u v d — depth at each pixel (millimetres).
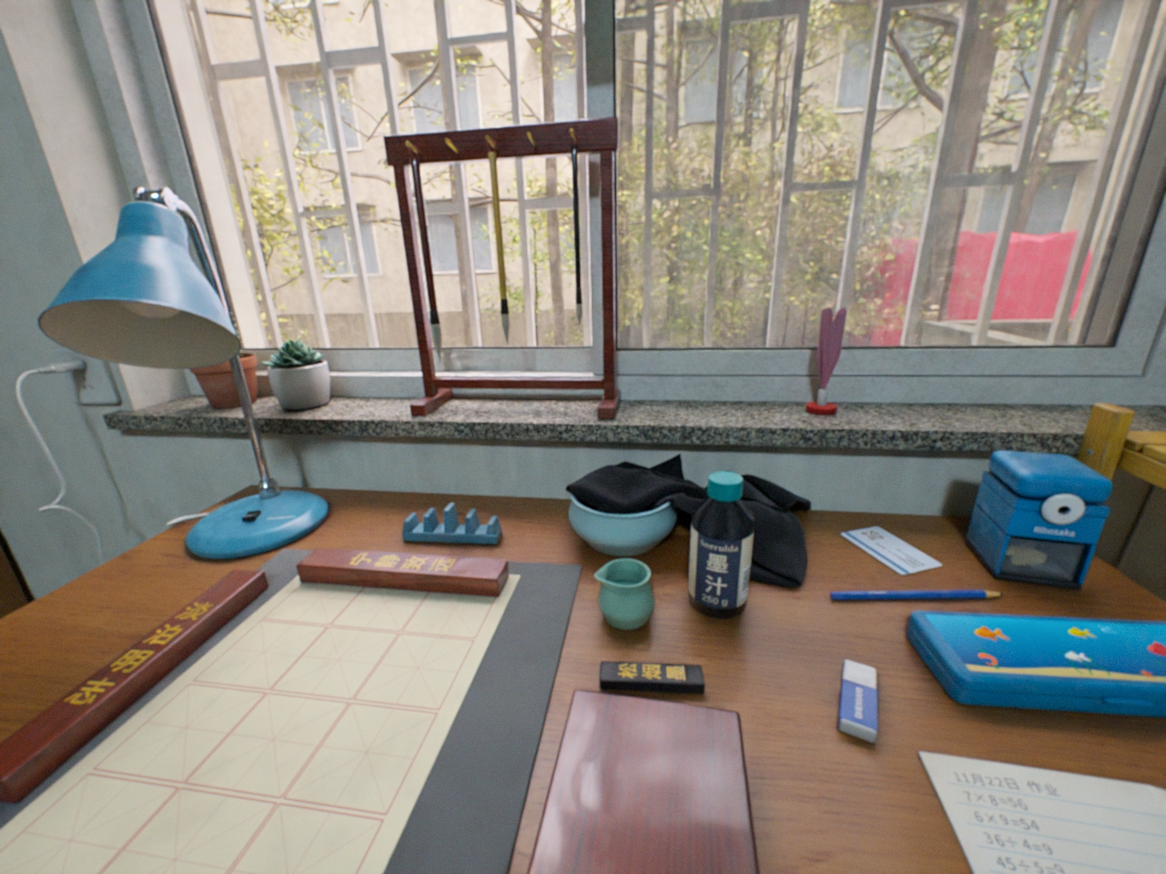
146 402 804
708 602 447
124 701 373
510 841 281
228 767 328
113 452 822
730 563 429
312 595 499
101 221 735
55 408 811
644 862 244
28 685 406
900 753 326
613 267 635
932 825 285
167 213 471
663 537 541
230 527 601
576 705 331
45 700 391
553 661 407
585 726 316
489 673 397
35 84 656
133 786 318
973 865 264
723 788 276
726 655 411
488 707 366
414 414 703
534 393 775
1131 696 340
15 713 380
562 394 768
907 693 370
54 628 471
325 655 420
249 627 457
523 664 405
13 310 760
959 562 524
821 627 438
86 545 906
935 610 455
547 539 594
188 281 443
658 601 479
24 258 726
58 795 314
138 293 404
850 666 381
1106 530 608
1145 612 444
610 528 523
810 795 302
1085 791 296
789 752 329
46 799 312
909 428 589
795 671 393
